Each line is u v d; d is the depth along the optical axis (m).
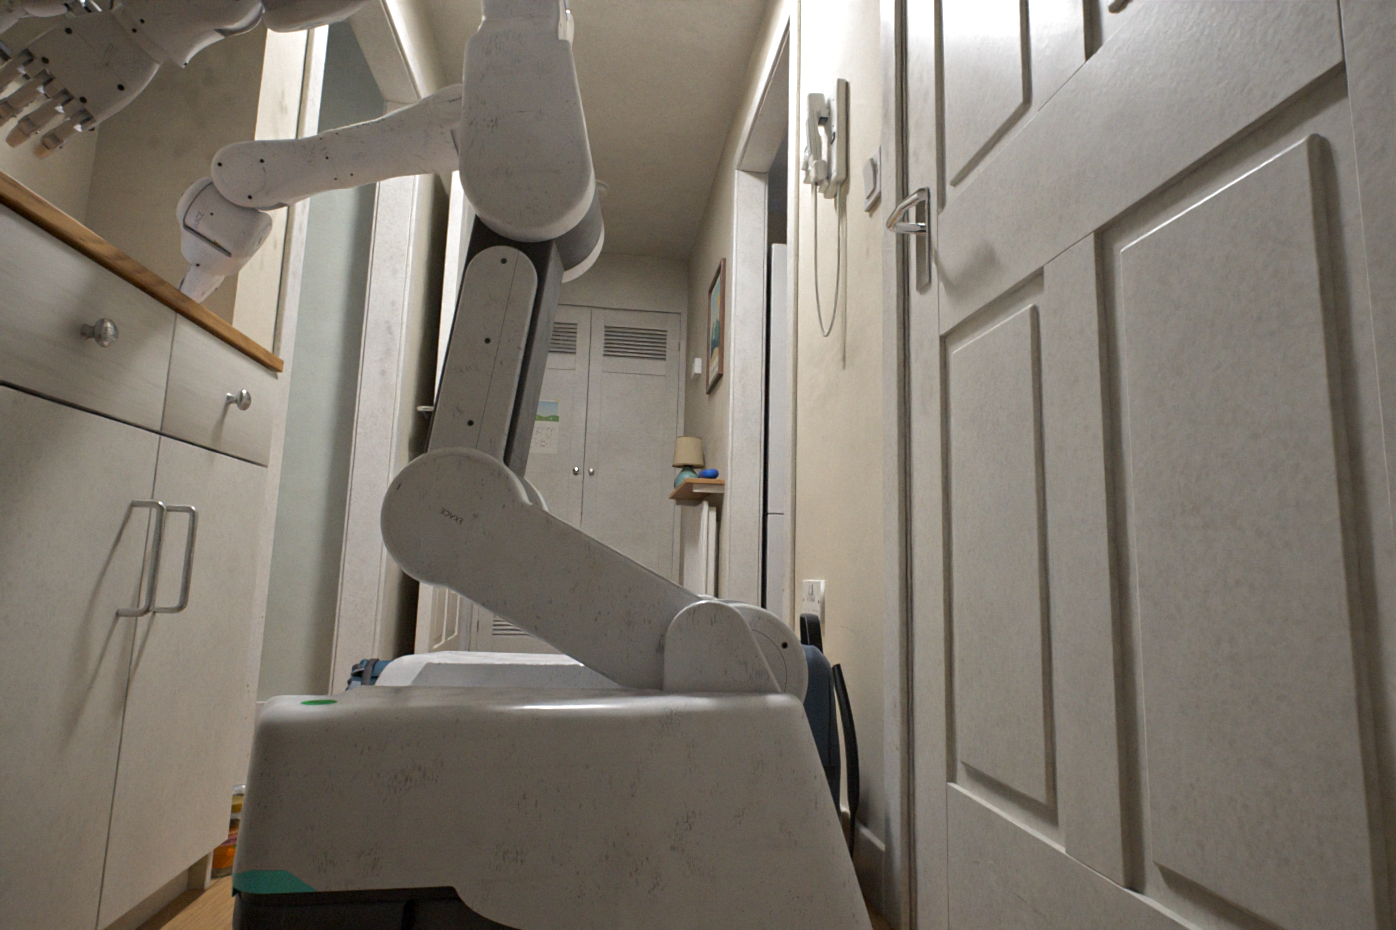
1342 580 0.504
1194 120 0.649
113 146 1.389
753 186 2.988
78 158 1.341
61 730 0.851
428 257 2.846
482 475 0.882
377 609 2.382
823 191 1.673
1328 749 0.508
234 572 1.242
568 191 0.938
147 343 0.977
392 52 2.350
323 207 2.614
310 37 1.650
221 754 1.227
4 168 1.179
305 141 1.103
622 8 2.617
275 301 1.553
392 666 1.097
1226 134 0.614
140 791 1.008
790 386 1.939
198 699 1.147
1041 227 0.872
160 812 1.058
